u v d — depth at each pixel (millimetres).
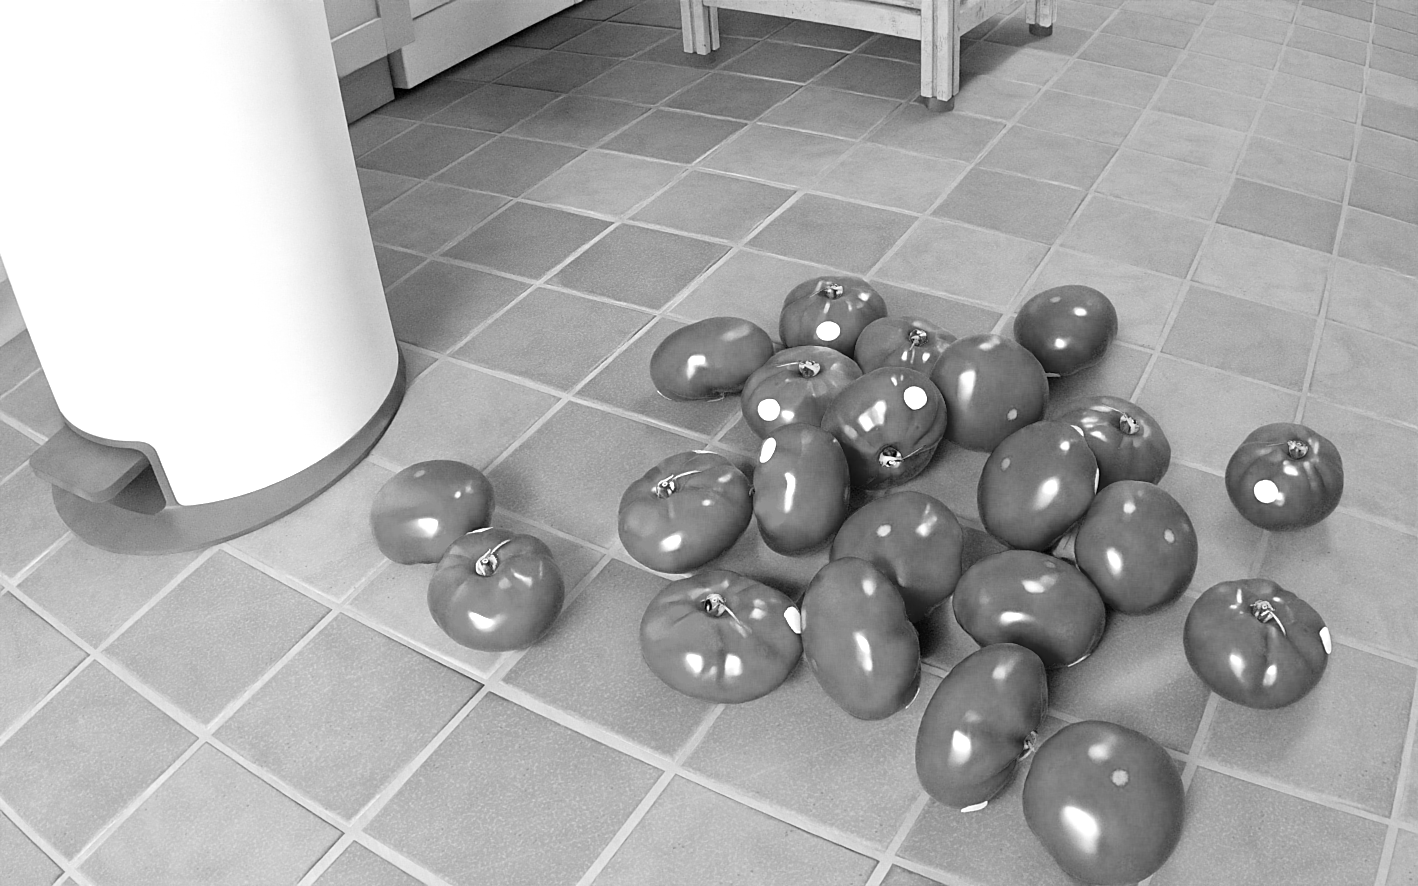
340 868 724
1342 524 917
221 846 734
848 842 729
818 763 778
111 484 929
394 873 722
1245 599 773
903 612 769
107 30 740
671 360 1043
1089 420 929
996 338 971
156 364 906
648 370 1147
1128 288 1222
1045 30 1847
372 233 1421
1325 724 759
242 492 1003
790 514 864
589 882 715
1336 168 1454
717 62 1803
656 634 799
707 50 1774
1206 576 886
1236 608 767
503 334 1215
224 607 921
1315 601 853
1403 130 1564
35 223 823
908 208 1383
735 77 1746
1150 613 830
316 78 917
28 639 894
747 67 1777
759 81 1728
